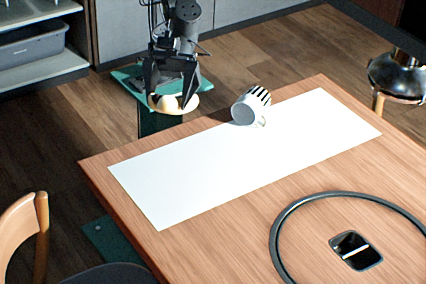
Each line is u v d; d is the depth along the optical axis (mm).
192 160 1805
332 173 1781
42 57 3279
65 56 3313
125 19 3210
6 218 1574
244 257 1551
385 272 1529
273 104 2011
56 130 3053
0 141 2983
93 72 3420
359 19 1126
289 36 3743
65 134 3033
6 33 3454
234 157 1819
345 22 3880
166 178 1748
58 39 3263
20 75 3177
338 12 3969
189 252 1558
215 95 3294
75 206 2687
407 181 1764
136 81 2047
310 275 1516
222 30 3713
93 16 3111
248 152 1836
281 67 3500
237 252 1562
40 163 2878
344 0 1142
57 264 2457
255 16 3672
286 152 1840
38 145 2969
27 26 3505
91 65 3437
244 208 1672
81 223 2617
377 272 1528
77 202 2704
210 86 2057
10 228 1594
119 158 1805
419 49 1036
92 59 3274
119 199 1685
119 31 3231
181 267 1523
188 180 1744
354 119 1962
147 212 1652
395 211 1679
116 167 1775
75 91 3289
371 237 1610
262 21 3844
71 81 3351
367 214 1669
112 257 2471
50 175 2822
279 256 1557
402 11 1052
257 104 1884
